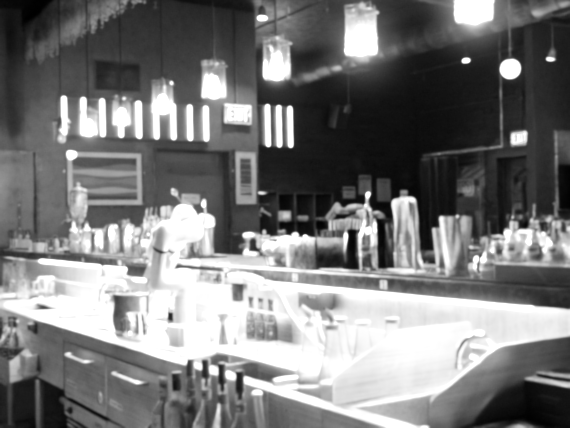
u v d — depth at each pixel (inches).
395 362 84.74
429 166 421.09
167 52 327.46
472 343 92.04
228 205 343.08
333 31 388.52
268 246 123.03
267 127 443.94
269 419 88.03
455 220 89.13
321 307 111.44
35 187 292.71
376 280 98.85
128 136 315.04
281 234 298.66
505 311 87.91
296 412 83.57
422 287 92.01
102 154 311.05
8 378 165.25
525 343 75.53
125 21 317.74
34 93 297.54
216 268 125.19
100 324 149.96
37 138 297.82
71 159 304.30
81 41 307.76
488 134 456.22
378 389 83.40
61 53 303.40
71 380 144.20
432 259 329.25
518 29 392.41
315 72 427.99
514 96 439.32
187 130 331.21
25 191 292.94
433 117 493.12
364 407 79.78
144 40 322.02
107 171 312.00
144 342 125.76
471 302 86.72
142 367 118.03
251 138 348.57
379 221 107.81
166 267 122.65
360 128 482.36
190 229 114.48
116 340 128.60
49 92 300.61
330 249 111.60
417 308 99.66
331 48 426.65
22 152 292.45
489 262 85.12
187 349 114.72
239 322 117.93
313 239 110.78
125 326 132.93
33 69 297.51
